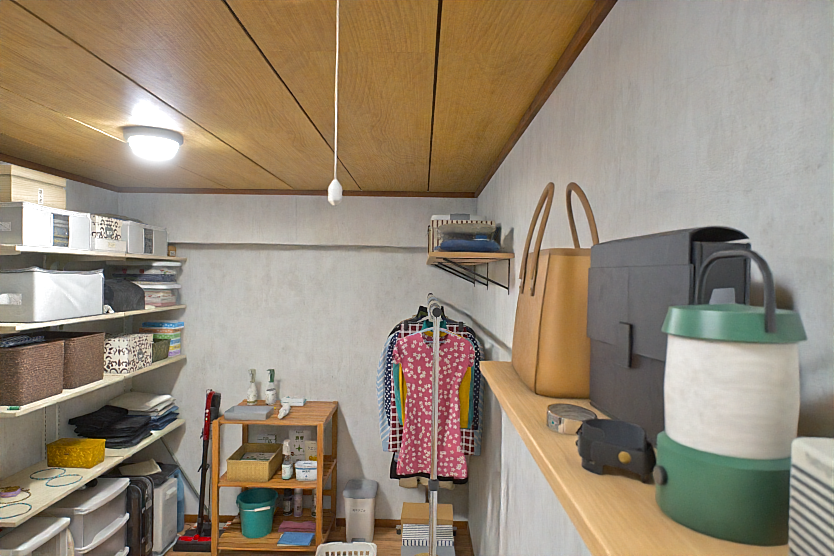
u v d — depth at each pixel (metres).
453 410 2.313
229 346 3.822
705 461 0.361
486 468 2.838
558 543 1.358
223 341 3.822
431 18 1.159
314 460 3.468
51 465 2.816
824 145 0.478
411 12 1.134
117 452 3.064
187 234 3.618
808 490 0.302
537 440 0.565
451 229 2.130
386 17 1.158
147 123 2.029
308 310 3.808
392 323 3.801
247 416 3.260
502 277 2.390
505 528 2.186
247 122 1.992
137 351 3.154
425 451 2.326
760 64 0.572
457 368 2.318
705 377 0.365
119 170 3.003
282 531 3.446
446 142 2.240
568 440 0.567
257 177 3.149
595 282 0.693
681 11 0.751
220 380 3.828
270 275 3.807
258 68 1.461
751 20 0.589
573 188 0.876
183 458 3.844
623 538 0.356
